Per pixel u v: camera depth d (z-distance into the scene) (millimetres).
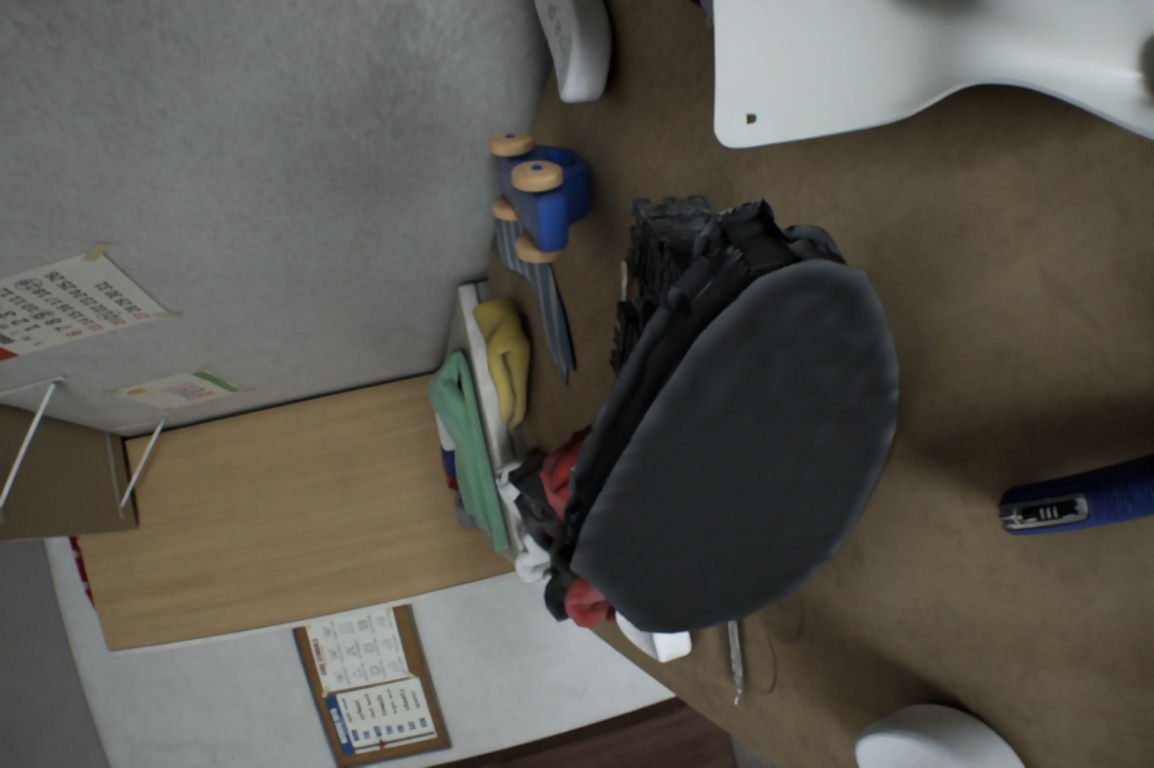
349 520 1684
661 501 212
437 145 623
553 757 2664
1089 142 126
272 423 1673
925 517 218
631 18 354
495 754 2598
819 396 195
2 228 467
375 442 1729
